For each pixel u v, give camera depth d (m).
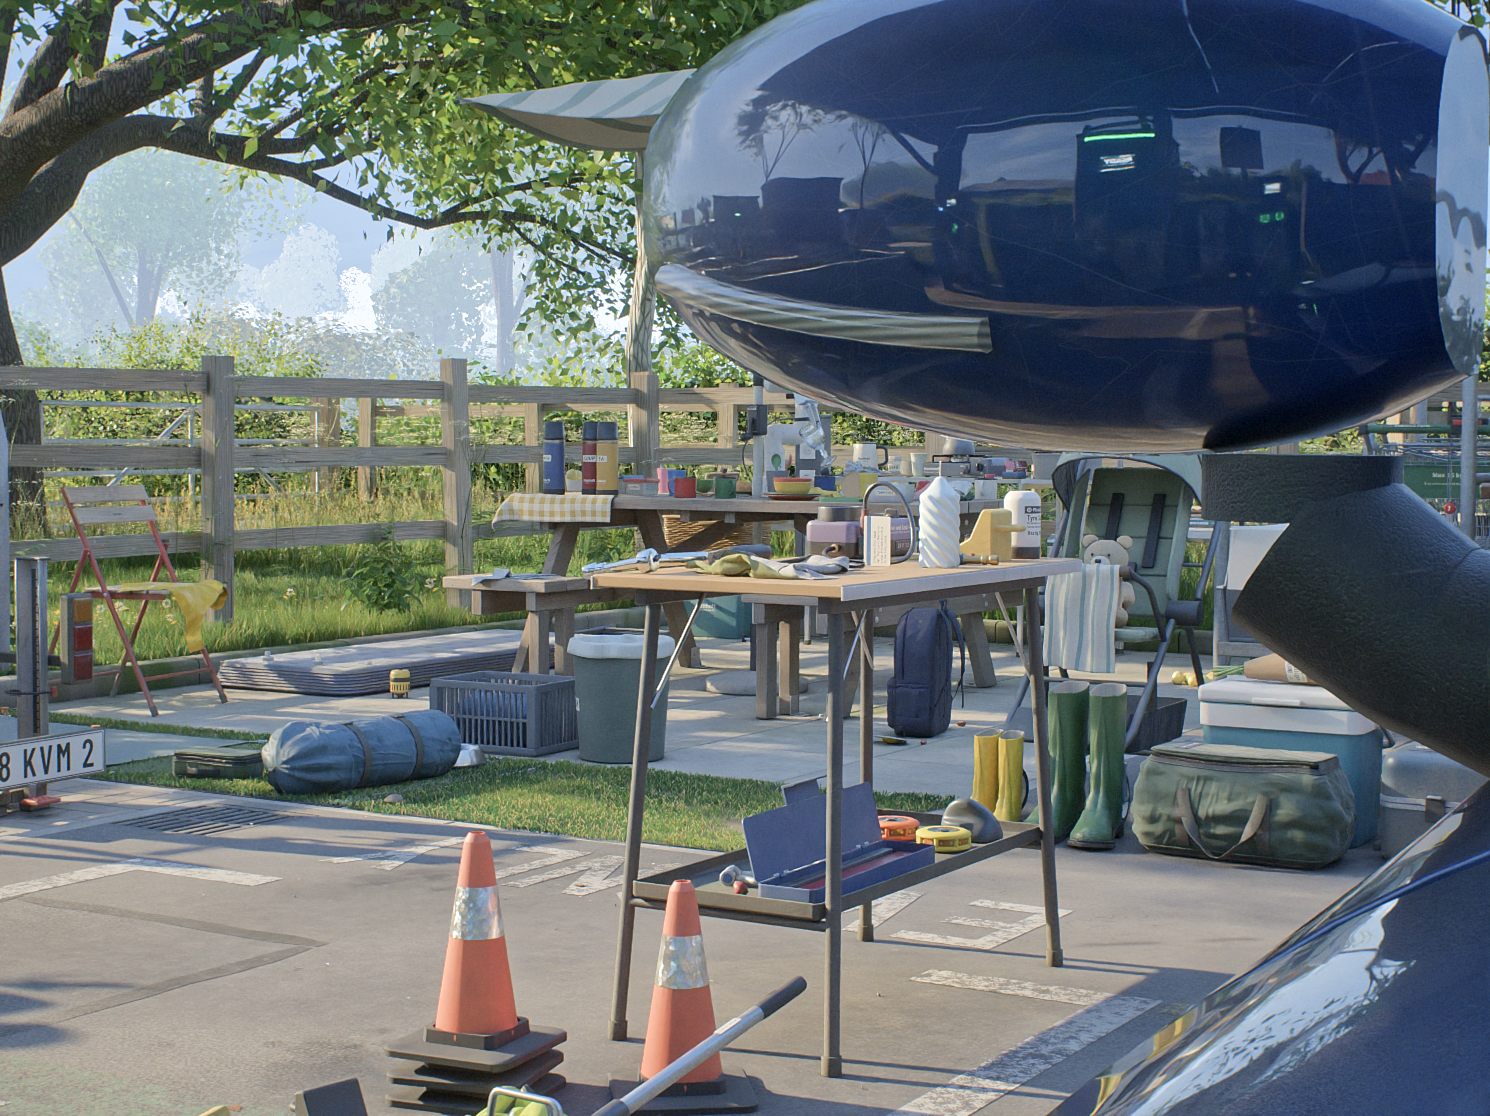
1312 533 0.464
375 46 19.686
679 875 3.795
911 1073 3.508
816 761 6.887
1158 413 0.473
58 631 7.981
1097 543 6.027
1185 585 11.087
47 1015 3.830
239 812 5.911
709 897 3.598
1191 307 0.456
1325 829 5.137
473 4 15.812
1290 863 5.184
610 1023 3.691
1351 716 5.414
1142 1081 0.247
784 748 7.168
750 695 8.619
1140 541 6.210
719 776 6.472
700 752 7.069
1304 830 5.140
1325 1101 0.205
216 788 6.234
